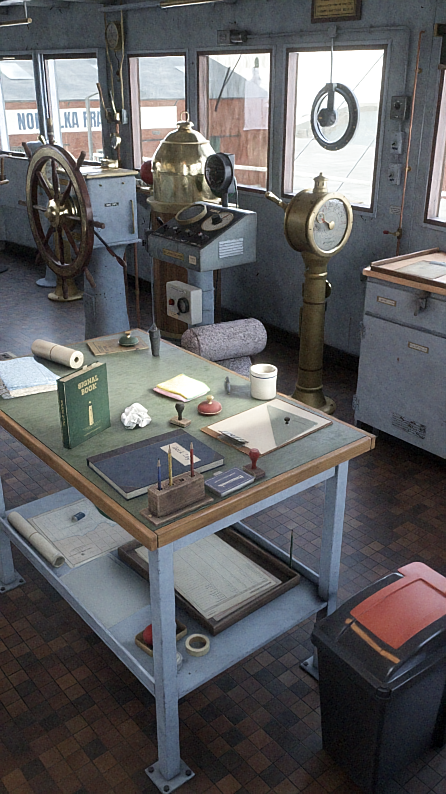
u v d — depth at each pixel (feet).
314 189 11.894
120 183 14.232
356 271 14.588
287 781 6.348
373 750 5.891
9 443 12.193
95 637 7.971
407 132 12.815
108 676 7.452
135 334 8.897
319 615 7.256
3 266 23.346
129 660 6.268
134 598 7.131
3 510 8.373
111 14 18.786
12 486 10.909
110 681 7.390
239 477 5.622
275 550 7.743
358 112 13.664
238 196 16.785
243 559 7.666
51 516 8.458
